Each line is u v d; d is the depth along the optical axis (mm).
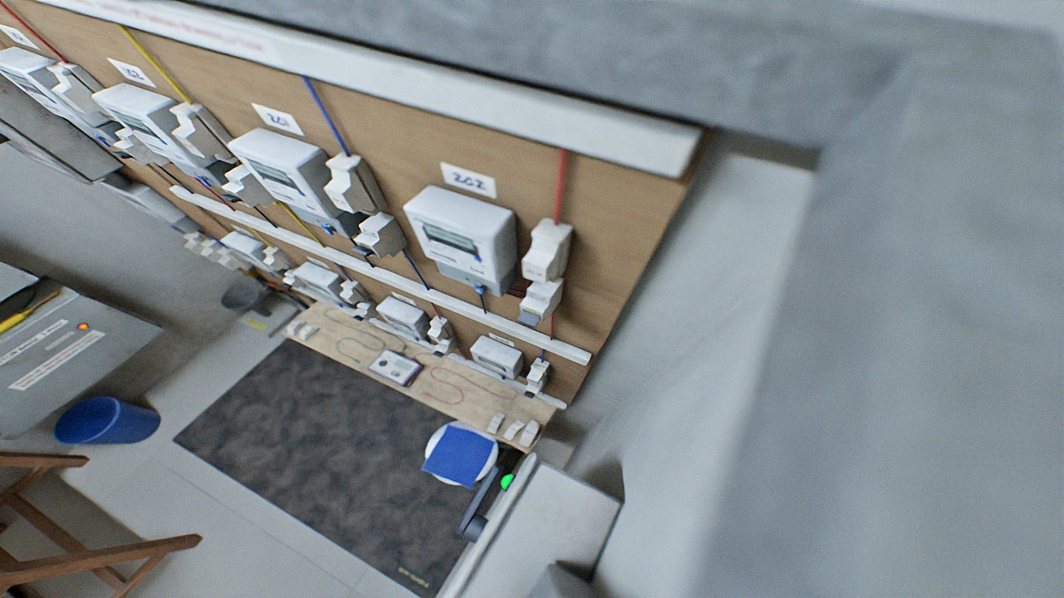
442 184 490
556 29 237
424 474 1799
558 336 783
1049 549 65
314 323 1660
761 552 85
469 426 1484
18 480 1634
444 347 1154
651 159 297
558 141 322
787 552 78
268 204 754
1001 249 104
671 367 661
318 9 303
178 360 2084
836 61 192
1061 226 110
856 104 204
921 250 104
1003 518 67
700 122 277
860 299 104
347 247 882
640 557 324
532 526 445
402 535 1659
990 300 94
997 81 158
